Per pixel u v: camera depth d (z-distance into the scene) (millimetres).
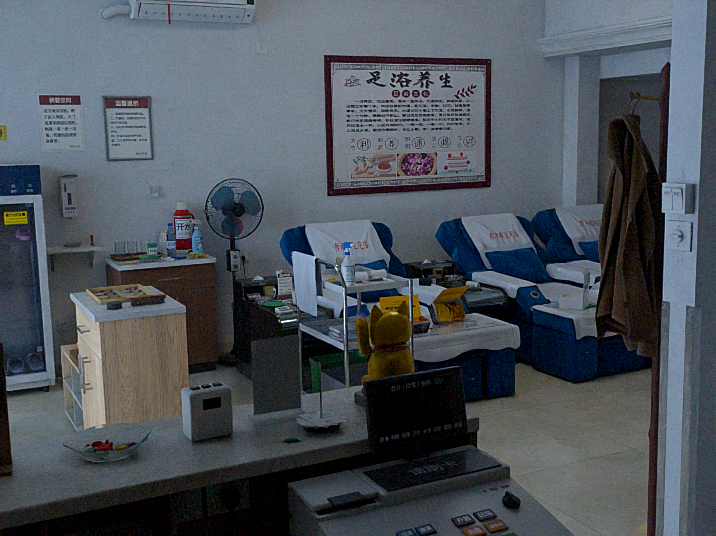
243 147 6415
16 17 5626
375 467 1618
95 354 3933
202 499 1685
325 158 6724
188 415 1621
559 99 7667
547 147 7674
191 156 6248
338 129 6732
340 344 4409
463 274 6638
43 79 5743
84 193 5947
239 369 6011
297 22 6484
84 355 4211
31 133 5750
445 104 7138
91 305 3992
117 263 5738
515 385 5577
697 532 2634
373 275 4643
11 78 5656
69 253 5952
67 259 5951
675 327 2582
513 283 6075
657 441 2979
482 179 7395
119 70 5951
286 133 6553
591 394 5359
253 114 6418
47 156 5812
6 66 5634
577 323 5504
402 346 1795
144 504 1634
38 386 5597
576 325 5496
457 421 1672
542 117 7609
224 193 6191
